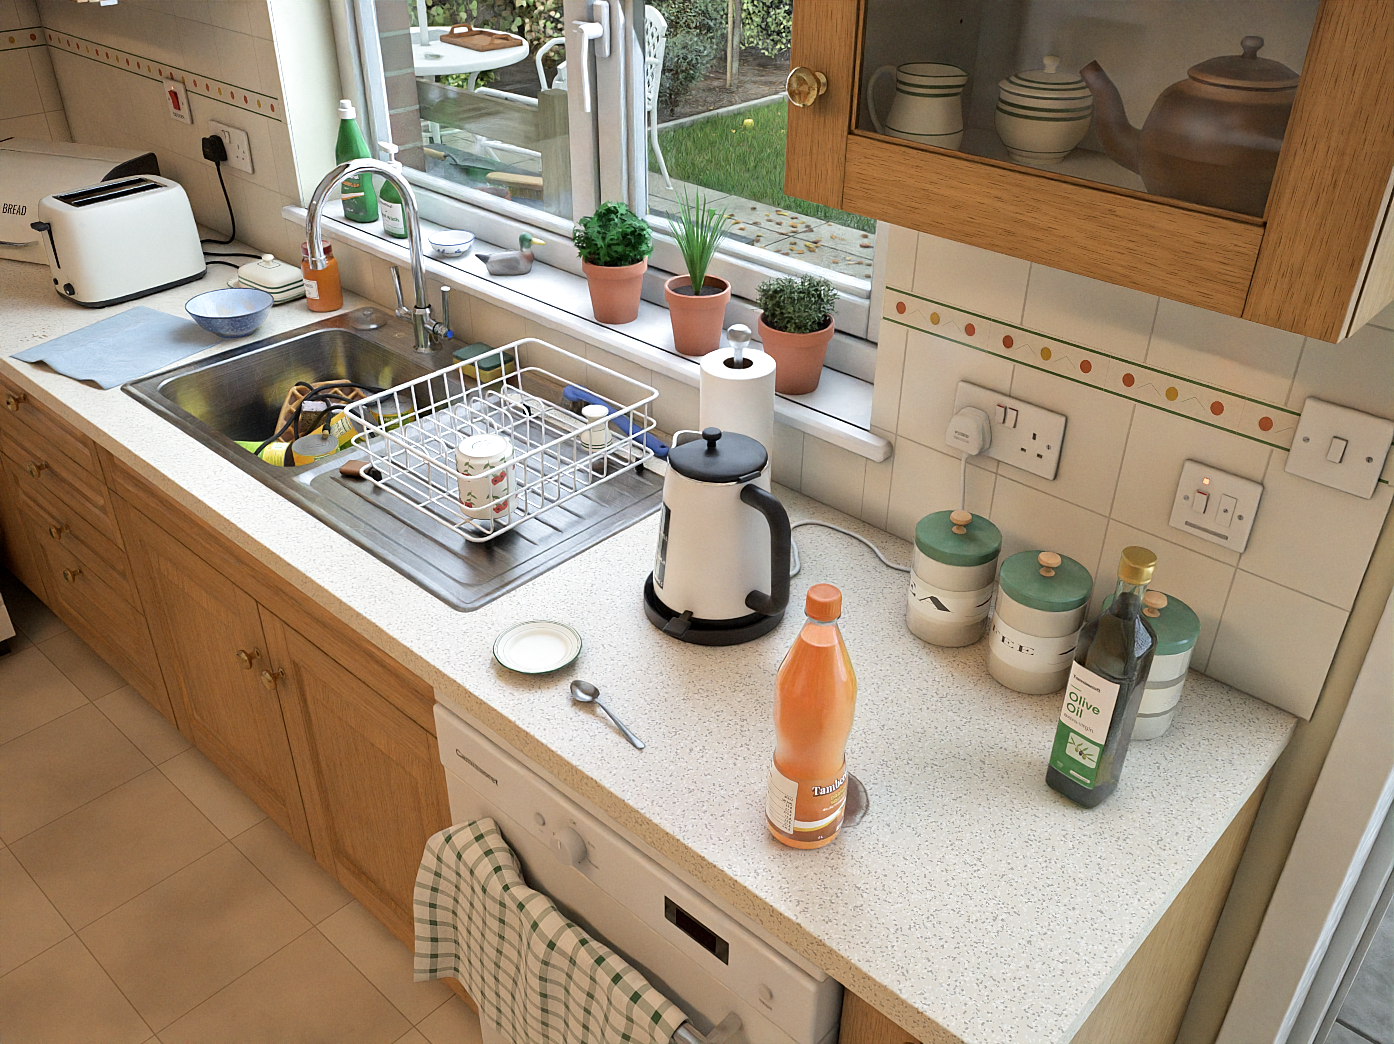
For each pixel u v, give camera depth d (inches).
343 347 89.28
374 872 76.85
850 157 42.91
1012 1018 40.24
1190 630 49.73
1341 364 46.16
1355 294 33.54
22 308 91.45
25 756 101.27
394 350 85.41
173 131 105.06
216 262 99.54
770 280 71.74
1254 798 54.14
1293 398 47.91
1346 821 53.22
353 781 72.98
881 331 60.66
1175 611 50.78
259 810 96.34
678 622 56.03
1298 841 55.29
